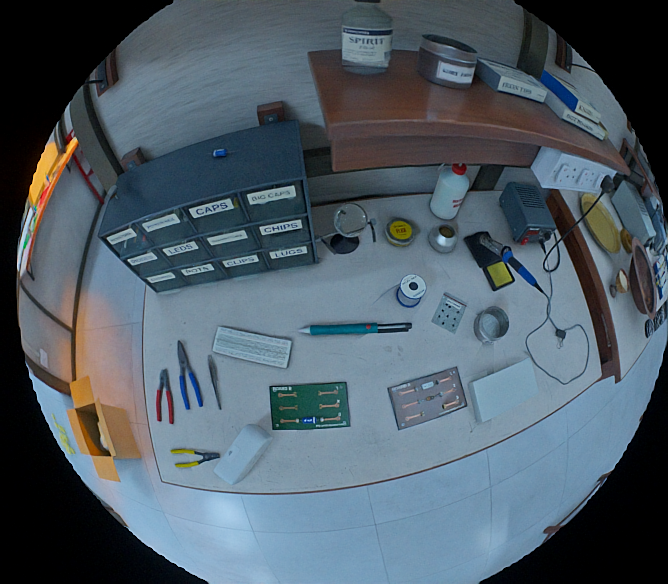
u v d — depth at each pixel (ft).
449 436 1.664
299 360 1.895
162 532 2.608
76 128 0.868
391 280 2.133
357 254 2.220
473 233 2.314
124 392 3.987
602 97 1.111
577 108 0.895
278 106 1.501
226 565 2.504
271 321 2.005
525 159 1.252
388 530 3.179
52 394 3.463
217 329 1.943
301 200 1.684
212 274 2.132
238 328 1.980
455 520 3.162
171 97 1.234
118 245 1.537
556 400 1.695
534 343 1.910
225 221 1.631
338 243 2.205
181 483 1.450
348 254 2.220
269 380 1.835
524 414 1.682
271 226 1.688
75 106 0.649
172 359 1.865
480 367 1.857
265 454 1.620
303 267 2.176
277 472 1.569
